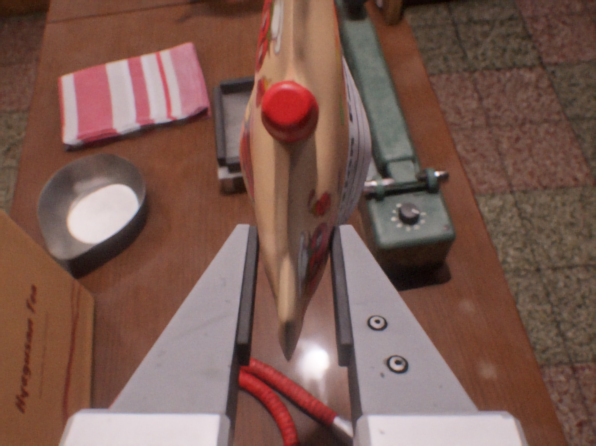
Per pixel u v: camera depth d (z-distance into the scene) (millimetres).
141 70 826
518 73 2013
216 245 663
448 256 636
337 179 106
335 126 99
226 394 75
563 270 1574
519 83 1986
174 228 680
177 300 626
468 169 1790
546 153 1806
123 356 594
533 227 1657
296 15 80
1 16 2388
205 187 712
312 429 541
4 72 2193
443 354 574
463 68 2044
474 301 604
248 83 734
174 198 705
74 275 652
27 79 2161
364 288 94
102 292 638
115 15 921
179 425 68
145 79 816
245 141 148
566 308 1511
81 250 644
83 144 754
